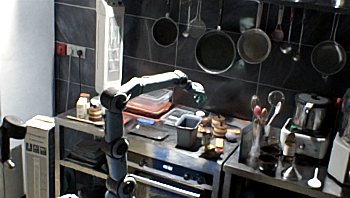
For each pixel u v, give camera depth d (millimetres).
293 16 2917
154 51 3477
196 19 3271
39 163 3411
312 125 2878
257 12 3082
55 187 3454
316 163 2922
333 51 2911
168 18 3253
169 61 3449
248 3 3090
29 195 3539
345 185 2695
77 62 3795
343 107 2645
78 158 3377
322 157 2890
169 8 3230
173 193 3033
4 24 3266
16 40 3403
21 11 3386
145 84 2441
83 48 3721
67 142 4077
